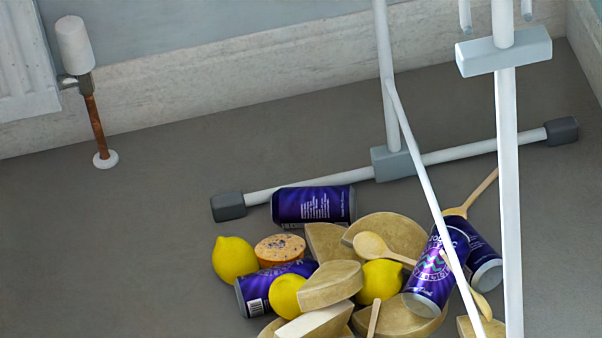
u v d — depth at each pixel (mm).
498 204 2441
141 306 2346
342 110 2607
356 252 2298
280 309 2232
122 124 2592
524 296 2313
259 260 2348
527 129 2549
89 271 2400
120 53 2514
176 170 2536
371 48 2614
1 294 2379
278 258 2328
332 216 2393
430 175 2493
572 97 2594
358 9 2571
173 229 2448
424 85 2636
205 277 2377
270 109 2620
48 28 2450
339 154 2537
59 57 2491
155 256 2412
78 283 2385
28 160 2573
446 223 2342
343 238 2320
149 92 2562
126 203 2493
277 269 2299
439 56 2660
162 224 2457
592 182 2460
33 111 2423
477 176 2485
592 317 2279
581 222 2405
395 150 2443
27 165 2565
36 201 2508
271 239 2365
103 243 2437
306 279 2291
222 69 2568
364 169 2466
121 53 2515
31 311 2353
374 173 2466
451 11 2604
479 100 2603
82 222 2471
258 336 2259
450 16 2610
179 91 2576
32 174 2551
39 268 2410
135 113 2584
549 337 2259
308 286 2201
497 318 2288
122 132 2603
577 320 2276
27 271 2408
